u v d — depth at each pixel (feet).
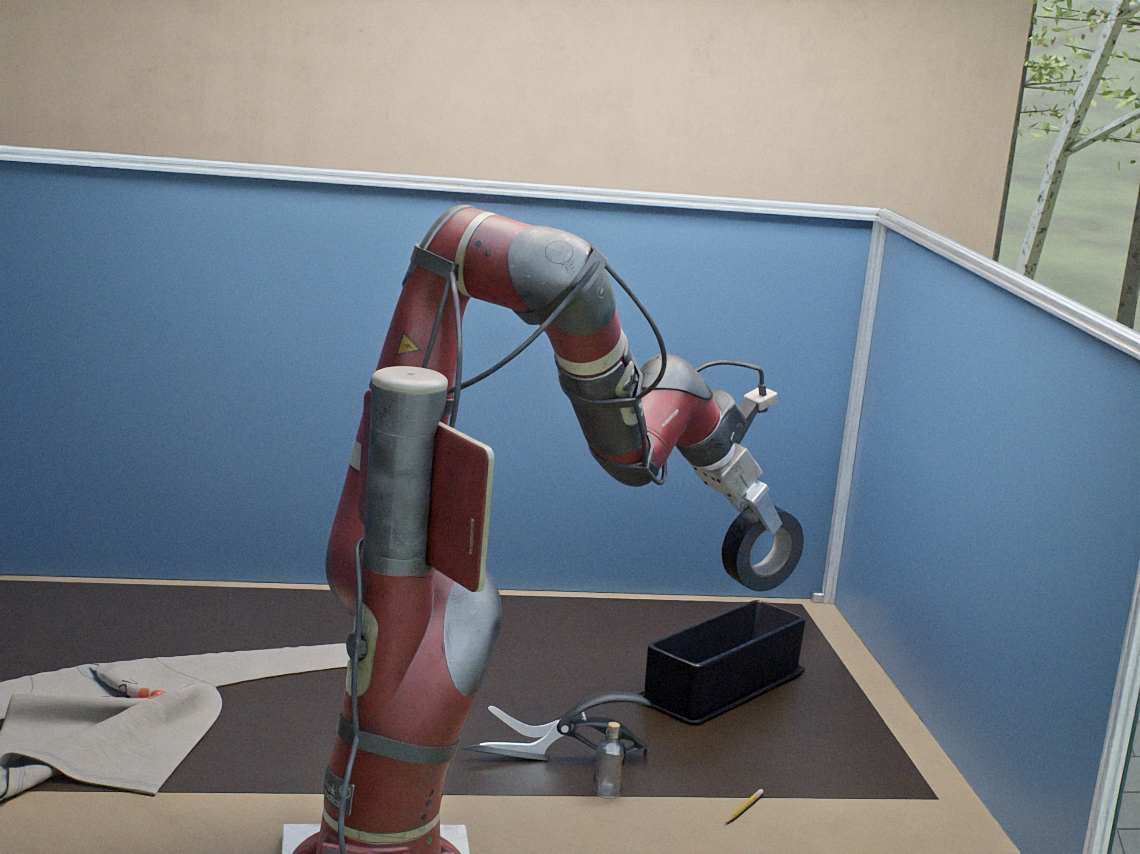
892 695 8.513
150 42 8.490
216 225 8.618
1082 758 6.558
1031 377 7.188
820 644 9.068
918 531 8.416
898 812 7.315
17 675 7.812
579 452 9.261
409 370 5.861
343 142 8.799
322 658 8.267
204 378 8.834
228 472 8.997
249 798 6.917
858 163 9.324
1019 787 7.111
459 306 6.183
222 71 8.591
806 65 9.115
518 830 6.867
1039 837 6.899
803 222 9.079
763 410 7.921
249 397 8.898
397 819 6.053
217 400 8.877
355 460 6.561
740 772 7.535
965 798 7.499
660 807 7.163
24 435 8.778
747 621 8.739
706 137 9.131
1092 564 6.553
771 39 9.040
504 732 7.705
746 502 8.184
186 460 8.944
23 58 8.406
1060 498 6.857
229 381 8.858
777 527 8.118
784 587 9.681
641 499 9.395
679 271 9.053
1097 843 6.306
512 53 8.821
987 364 7.661
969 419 7.838
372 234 8.750
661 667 8.028
